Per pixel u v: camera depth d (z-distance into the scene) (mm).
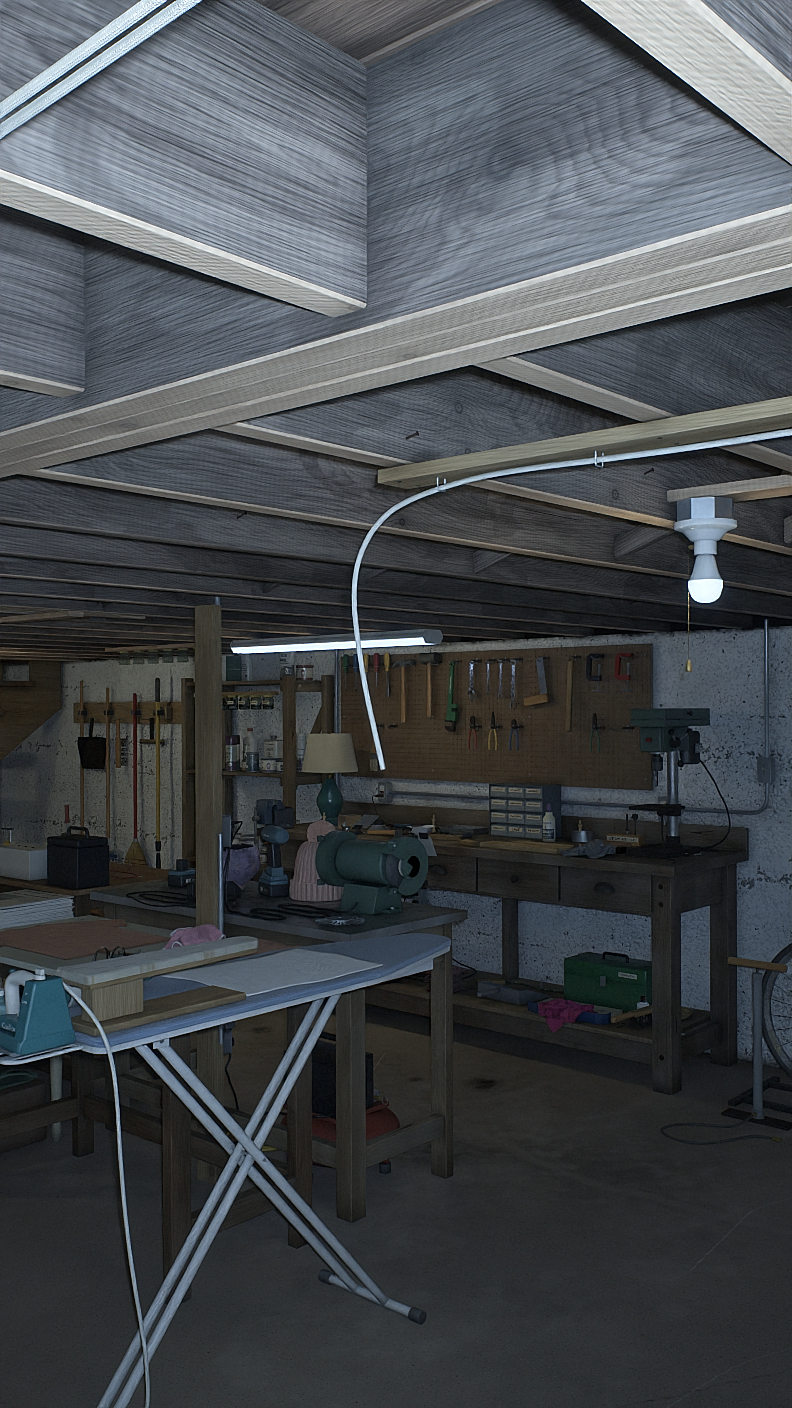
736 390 1503
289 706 6517
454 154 937
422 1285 3184
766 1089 4794
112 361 1230
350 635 5412
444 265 944
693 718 5100
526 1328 2962
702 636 5302
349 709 6705
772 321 1583
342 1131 3592
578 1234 3487
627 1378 2740
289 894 4281
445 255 943
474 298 927
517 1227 3536
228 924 3937
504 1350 2861
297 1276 3238
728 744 5227
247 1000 2571
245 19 898
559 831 5723
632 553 2814
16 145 756
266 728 7160
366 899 3884
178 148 851
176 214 850
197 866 3908
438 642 5189
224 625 5107
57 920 4121
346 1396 2673
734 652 5203
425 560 2964
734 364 1500
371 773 6557
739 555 3320
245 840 6818
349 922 3656
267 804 6126
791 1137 4261
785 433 1320
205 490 1909
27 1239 3472
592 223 855
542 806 5618
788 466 1677
